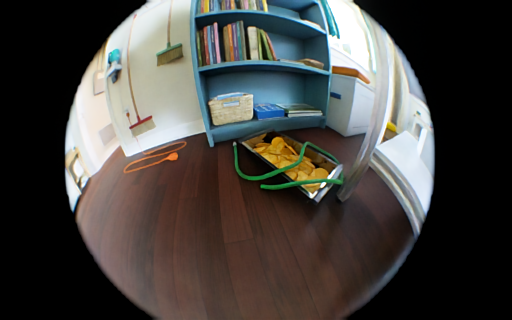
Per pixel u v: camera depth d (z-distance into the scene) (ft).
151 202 1.116
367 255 0.368
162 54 1.255
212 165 1.678
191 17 0.615
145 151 2.405
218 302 0.343
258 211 1.050
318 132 2.339
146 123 2.114
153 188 1.322
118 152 2.954
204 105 1.705
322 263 0.533
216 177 1.470
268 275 0.556
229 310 0.284
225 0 0.536
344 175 1.252
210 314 0.216
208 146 2.158
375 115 0.421
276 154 1.534
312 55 1.826
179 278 0.465
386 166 0.389
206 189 1.313
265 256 0.694
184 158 1.899
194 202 1.160
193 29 0.807
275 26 1.271
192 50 1.057
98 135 2.011
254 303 0.350
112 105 1.348
